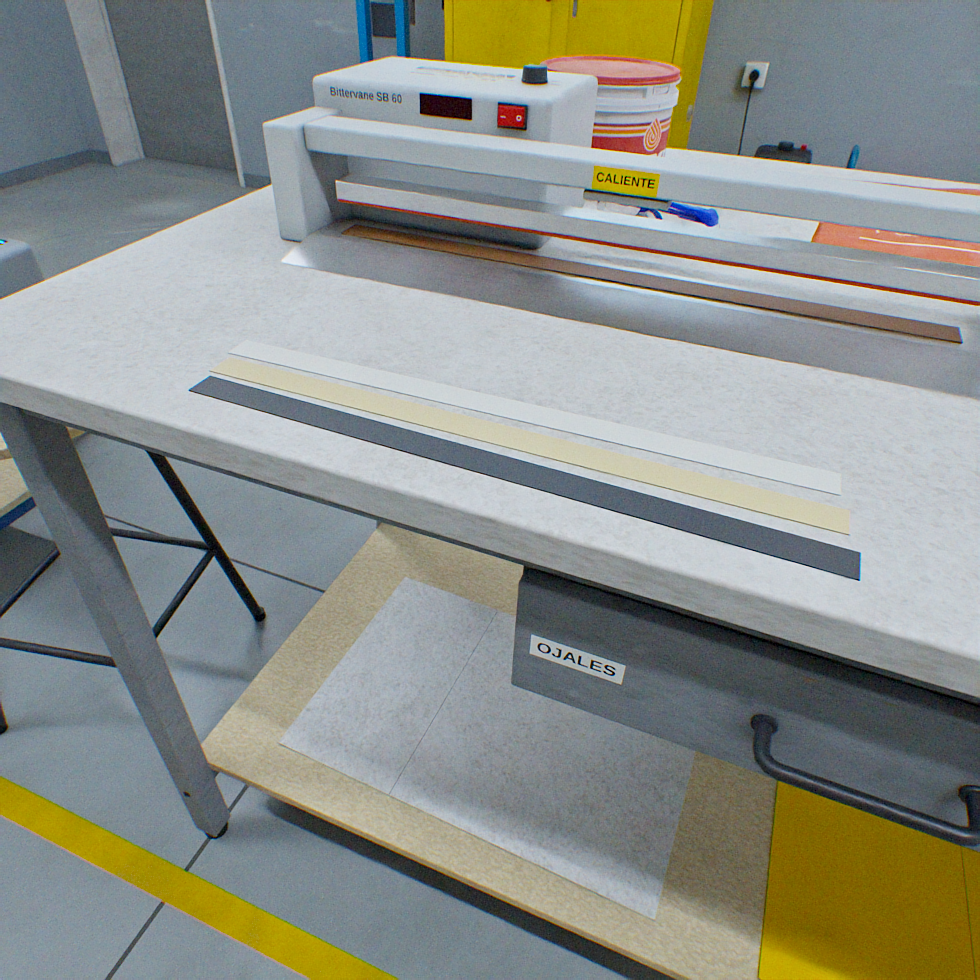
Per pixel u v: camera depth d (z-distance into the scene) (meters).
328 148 0.724
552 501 0.447
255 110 3.676
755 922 0.920
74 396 0.532
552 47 2.530
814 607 0.383
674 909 0.930
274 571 1.643
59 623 1.508
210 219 0.846
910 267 0.592
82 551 0.741
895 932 0.912
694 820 1.024
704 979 0.869
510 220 0.698
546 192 0.751
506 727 1.132
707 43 2.765
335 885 1.112
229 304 0.662
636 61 0.972
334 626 1.288
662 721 0.521
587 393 0.552
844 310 0.651
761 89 2.785
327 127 0.713
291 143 0.720
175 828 1.176
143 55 3.972
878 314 0.646
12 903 1.081
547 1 2.455
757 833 1.011
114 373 0.558
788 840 1.001
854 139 2.763
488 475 0.466
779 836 1.005
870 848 0.995
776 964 0.880
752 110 2.837
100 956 1.029
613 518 0.436
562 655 0.520
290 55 3.435
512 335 0.626
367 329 0.629
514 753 1.096
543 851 0.981
